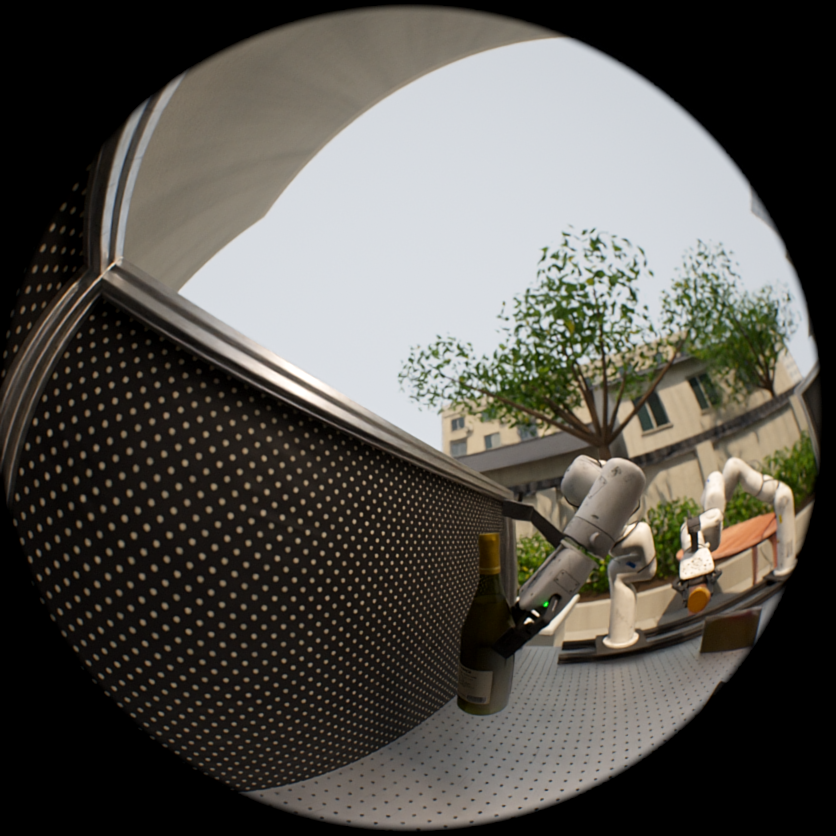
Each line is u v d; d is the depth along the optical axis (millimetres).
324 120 542
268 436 282
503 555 815
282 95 204
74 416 81
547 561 275
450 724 244
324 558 290
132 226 198
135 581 96
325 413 330
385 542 388
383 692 248
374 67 247
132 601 82
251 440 261
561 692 272
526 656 531
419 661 338
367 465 411
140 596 93
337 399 346
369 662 264
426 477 543
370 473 411
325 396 337
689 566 257
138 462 141
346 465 375
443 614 444
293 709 140
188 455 192
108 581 69
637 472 227
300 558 263
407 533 439
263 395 289
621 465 245
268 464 272
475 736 191
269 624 192
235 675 123
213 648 126
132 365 147
